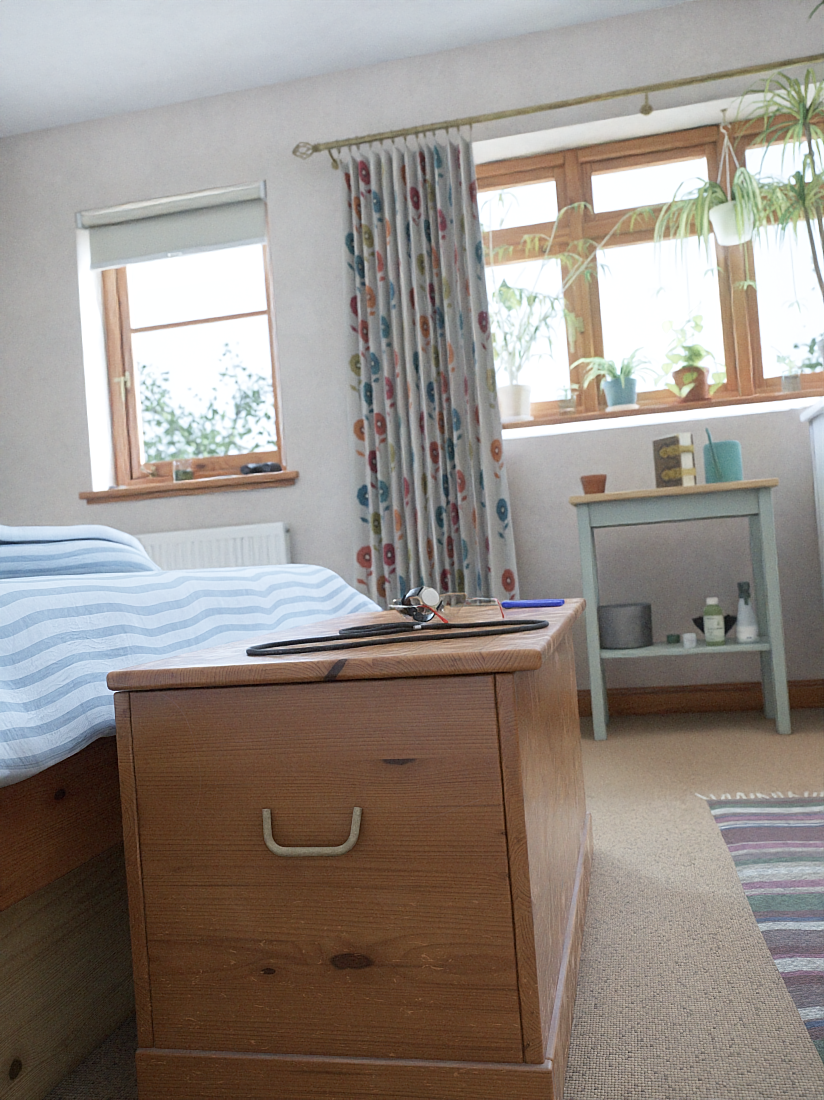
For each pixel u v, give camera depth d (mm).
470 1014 961
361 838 986
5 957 1051
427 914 971
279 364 3589
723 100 3244
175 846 1032
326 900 995
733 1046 1093
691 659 3260
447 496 3372
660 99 3282
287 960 1004
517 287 3417
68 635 1126
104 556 2182
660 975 1288
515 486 3393
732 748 2649
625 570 3309
